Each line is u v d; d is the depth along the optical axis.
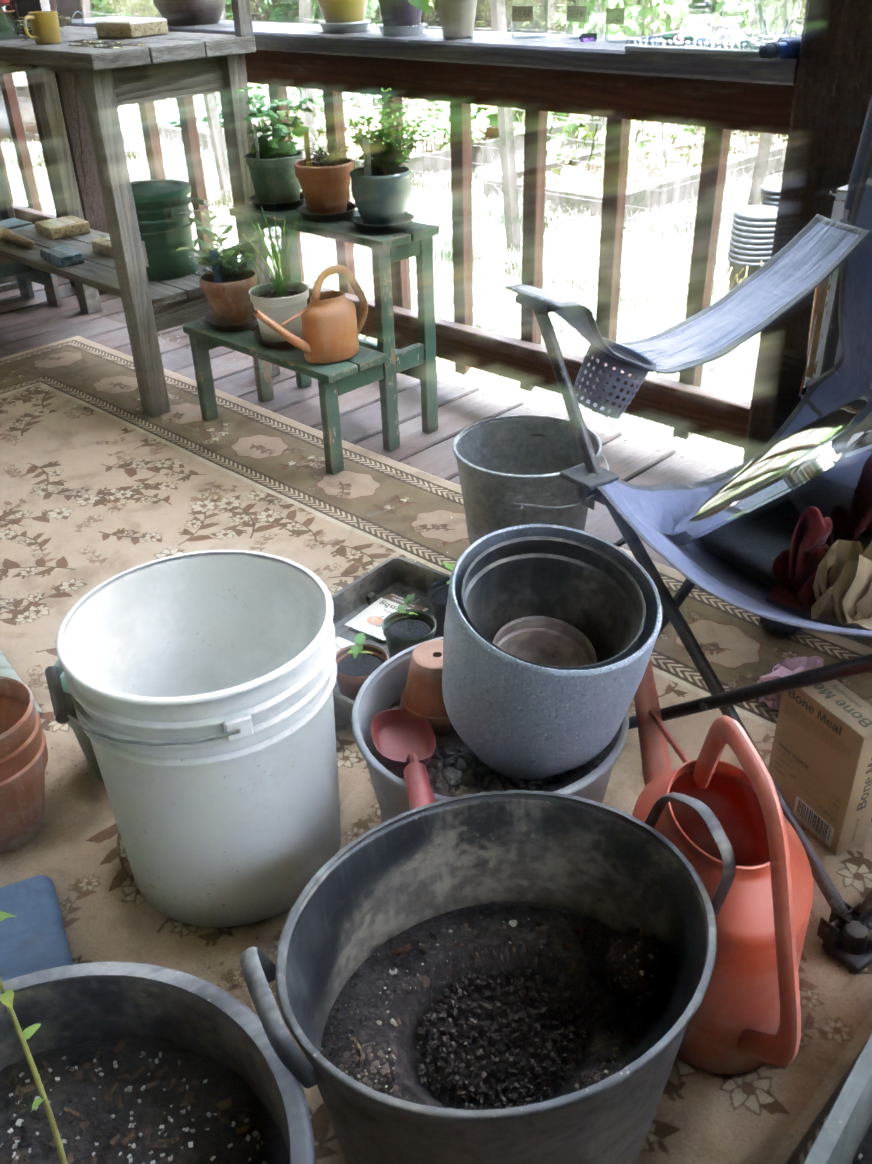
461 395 2.622
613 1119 0.813
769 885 0.955
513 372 2.446
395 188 2.091
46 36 2.299
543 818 1.023
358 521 2.055
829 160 1.656
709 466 2.234
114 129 2.215
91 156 3.274
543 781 1.213
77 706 1.108
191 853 1.146
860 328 1.369
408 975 0.997
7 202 3.430
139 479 2.244
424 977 0.998
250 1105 0.841
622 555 1.148
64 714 1.080
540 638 1.198
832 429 1.160
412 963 1.010
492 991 0.999
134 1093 0.856
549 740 1.084
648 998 0.951
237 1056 0.852
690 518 1.241
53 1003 0.875
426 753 1.237
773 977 0.969
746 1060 1.027
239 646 1.329
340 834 1.317
